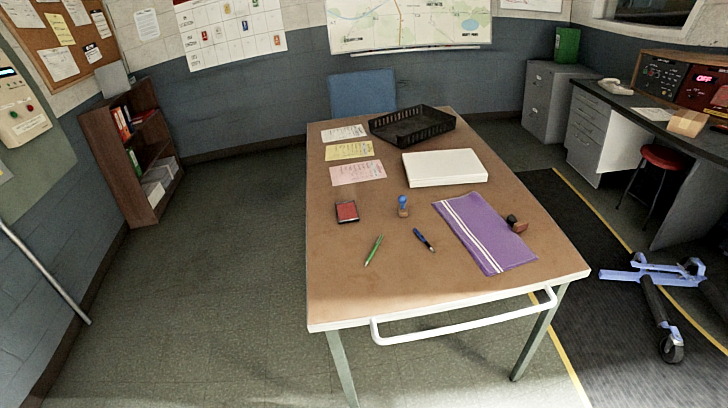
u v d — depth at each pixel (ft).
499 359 4.714
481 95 10.675
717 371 3.782
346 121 5.885
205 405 4.526
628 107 5.731
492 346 4.907
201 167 10.695
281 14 8.446
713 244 5.664
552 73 8.316
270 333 5.539
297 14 8.551
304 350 5.237
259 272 6.688
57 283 5.095
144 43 8.226
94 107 6.540
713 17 5.192
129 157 7.362
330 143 5.247
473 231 3.364
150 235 8.063
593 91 6.547
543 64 8.977
